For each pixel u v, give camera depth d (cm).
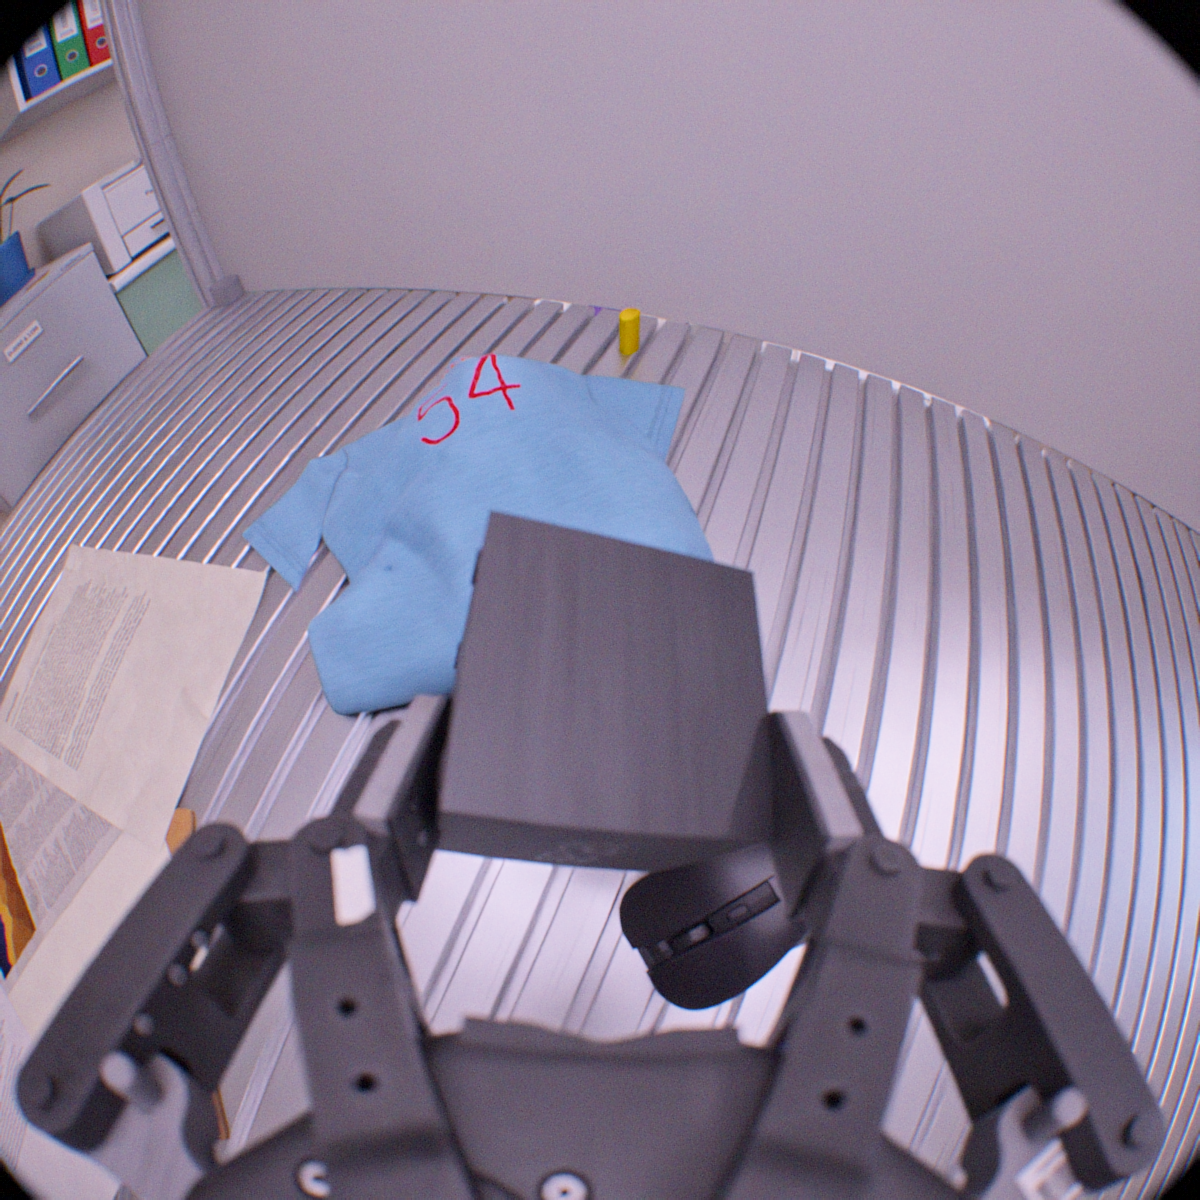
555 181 42.2
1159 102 11.1
